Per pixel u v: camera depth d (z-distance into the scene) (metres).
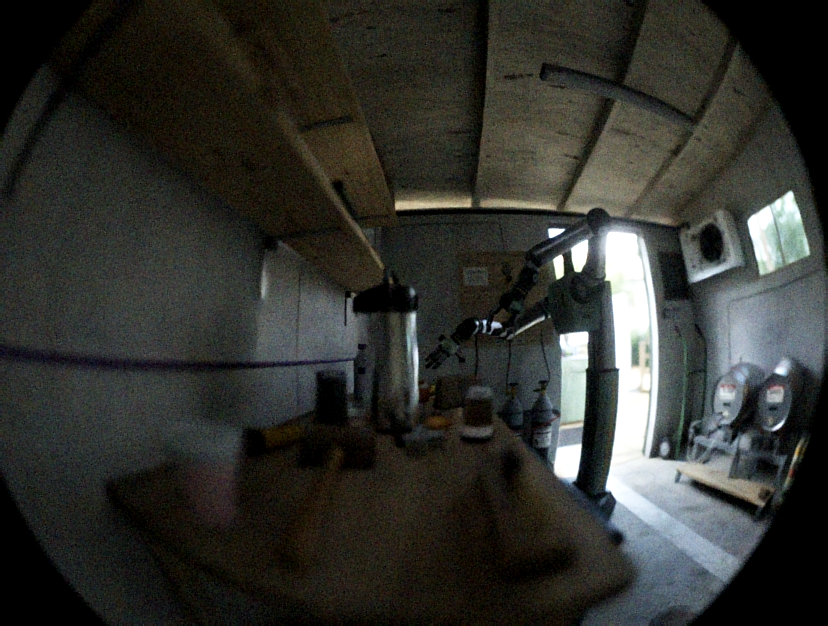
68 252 0.146
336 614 0.104
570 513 0.202
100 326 0.201
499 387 1.792
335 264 0.841
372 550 0.187
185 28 0.098
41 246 0.102
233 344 0.491
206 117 0.226
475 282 1.901
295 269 0.767
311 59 0.431
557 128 1.264
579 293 1.051
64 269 0.142
